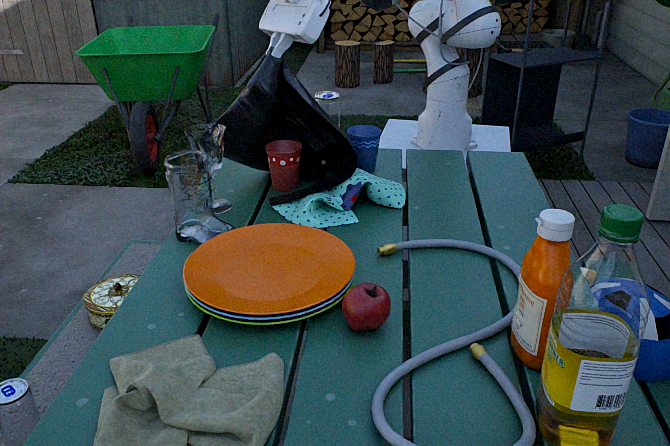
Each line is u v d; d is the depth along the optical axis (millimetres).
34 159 3388
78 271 2348
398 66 5233
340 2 5662
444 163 1399
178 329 861
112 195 2960
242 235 1032
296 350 833
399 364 792
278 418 713
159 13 4486
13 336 1997
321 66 5257
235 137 1212
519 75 3129
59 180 3126
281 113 1230
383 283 961
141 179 3129
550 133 3315
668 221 2672
